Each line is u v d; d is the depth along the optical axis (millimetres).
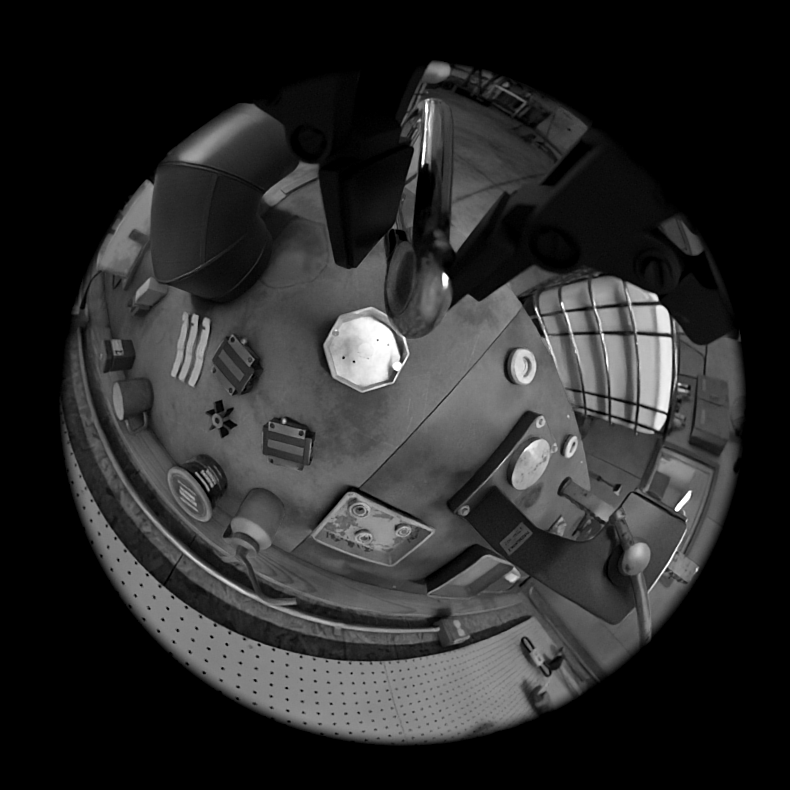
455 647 253
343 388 271
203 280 116
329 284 235
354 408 280
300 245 208
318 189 181
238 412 240
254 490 260
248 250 144
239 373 205
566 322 798
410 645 231
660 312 242
